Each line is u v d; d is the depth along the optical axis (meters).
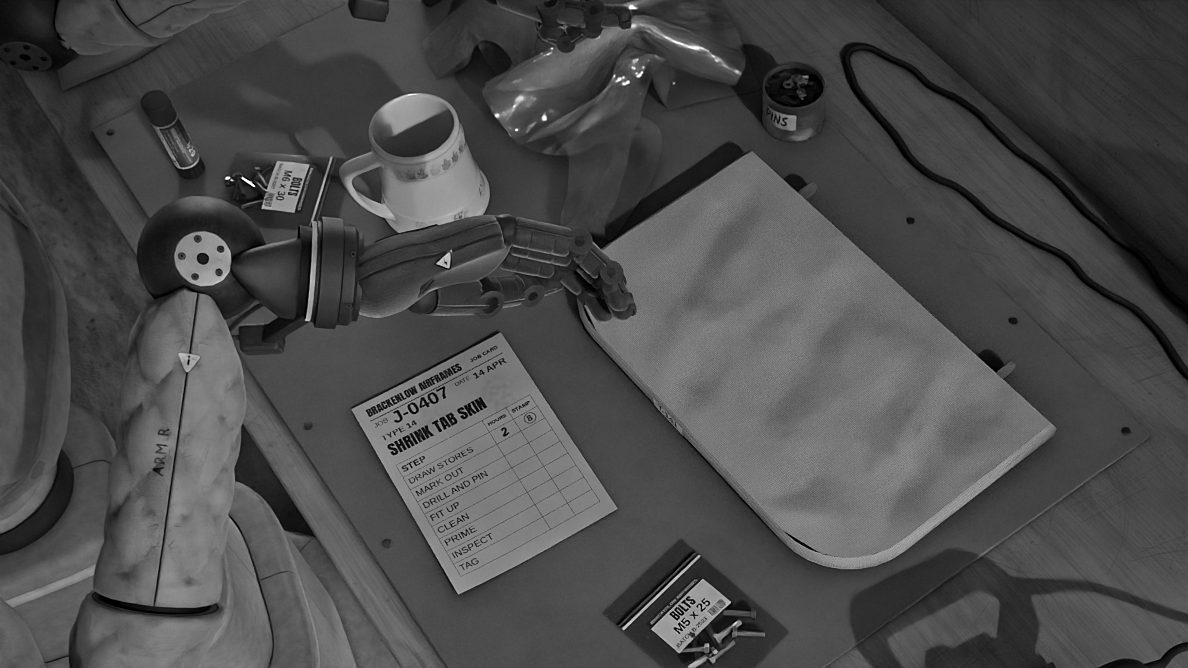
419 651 1.058
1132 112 1.142
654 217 1.225
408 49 1.364
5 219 1.017
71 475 1.226
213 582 0.783
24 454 0.943
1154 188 1.171
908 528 1.068
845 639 1.045
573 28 1.067
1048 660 1.035
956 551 1.077
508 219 0.812
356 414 1.156
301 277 0.767
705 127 1.299
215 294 0.749
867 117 1.303
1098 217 1.235
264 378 1.181
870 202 1.248
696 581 1.067
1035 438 1.100
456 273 0.826
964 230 1.233
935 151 1.279
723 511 1.102
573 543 1.093
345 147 1.305
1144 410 1.136
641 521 1.100
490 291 0.856
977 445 1.099
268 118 1.327
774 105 1.253
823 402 1.125
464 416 1.153
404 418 1.154
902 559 1.075
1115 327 1.177
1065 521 1.090
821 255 1.195
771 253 1.201
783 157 1.278
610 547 1.090
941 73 1.326
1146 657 1.033
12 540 1.184
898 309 1.166
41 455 0.963
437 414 1.155
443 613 1.068
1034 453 1.116
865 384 1.132
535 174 1.280
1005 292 1.199
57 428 0.985
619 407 1.153
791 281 1.186
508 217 0.813
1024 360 1.160
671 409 1.130
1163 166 1.146
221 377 0.758
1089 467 1.108
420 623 1.065
